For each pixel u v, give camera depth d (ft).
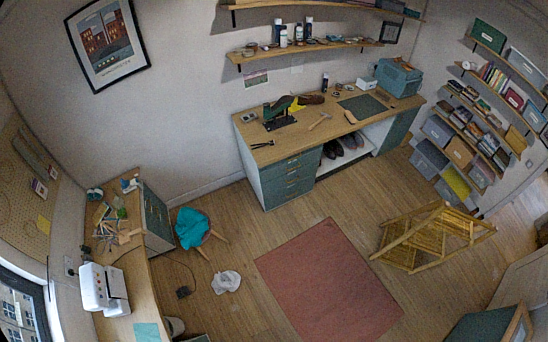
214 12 2.887
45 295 1.079
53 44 1.224
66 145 2.680
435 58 5.623
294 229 6.136
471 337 2.340
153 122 3.928
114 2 1.614
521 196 6.547
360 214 6.461
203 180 6.326
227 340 3.927
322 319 4.395
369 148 7.401
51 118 2.046
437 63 5.654
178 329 3.588
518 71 2.351
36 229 1.442
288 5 3.418
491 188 5.096
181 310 4.311
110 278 2.264
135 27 2.216
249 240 5.868
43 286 1.167
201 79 3.867
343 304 4.645
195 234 4.173
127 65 2.644
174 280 4.863
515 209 6.067
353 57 5.461
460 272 4.787
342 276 5.171
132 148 4.023
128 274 2.774
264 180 4.760
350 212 6.512
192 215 4.591
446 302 4.221
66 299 1.498
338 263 5.424
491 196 5.144
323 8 3.778
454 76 5.233
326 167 6.776
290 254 5.608
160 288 4.626
